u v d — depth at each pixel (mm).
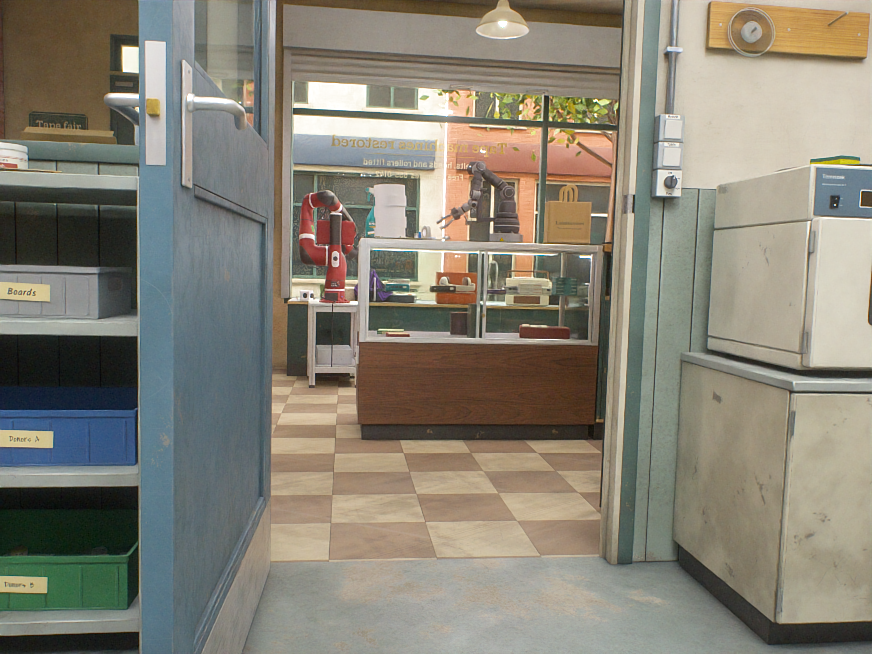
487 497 2709
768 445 1660
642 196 2035
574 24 6077
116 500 1946
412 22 5742
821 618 1623
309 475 2929
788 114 2078
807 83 2077
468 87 5859
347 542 2230
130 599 1583
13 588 1538
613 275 2101
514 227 3791
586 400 3645
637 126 2017
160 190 946
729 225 1937
